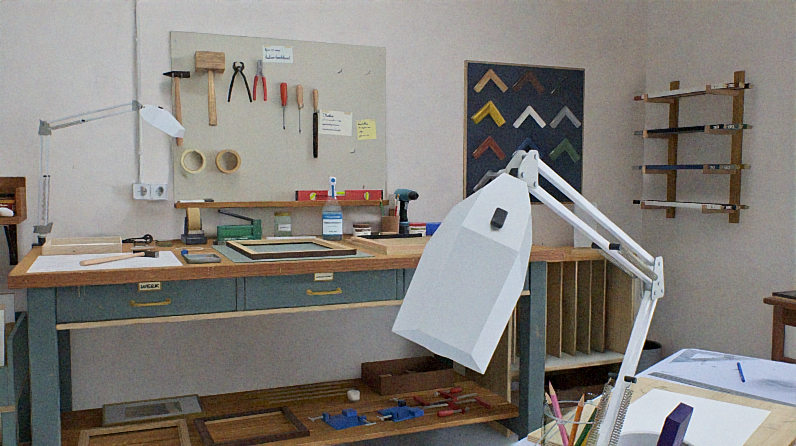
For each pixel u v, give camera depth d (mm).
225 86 2966
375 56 3212
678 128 3399
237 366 3086
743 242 3276
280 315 3144
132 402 2789
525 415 2668
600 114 3735
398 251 2416
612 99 3758
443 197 3414
